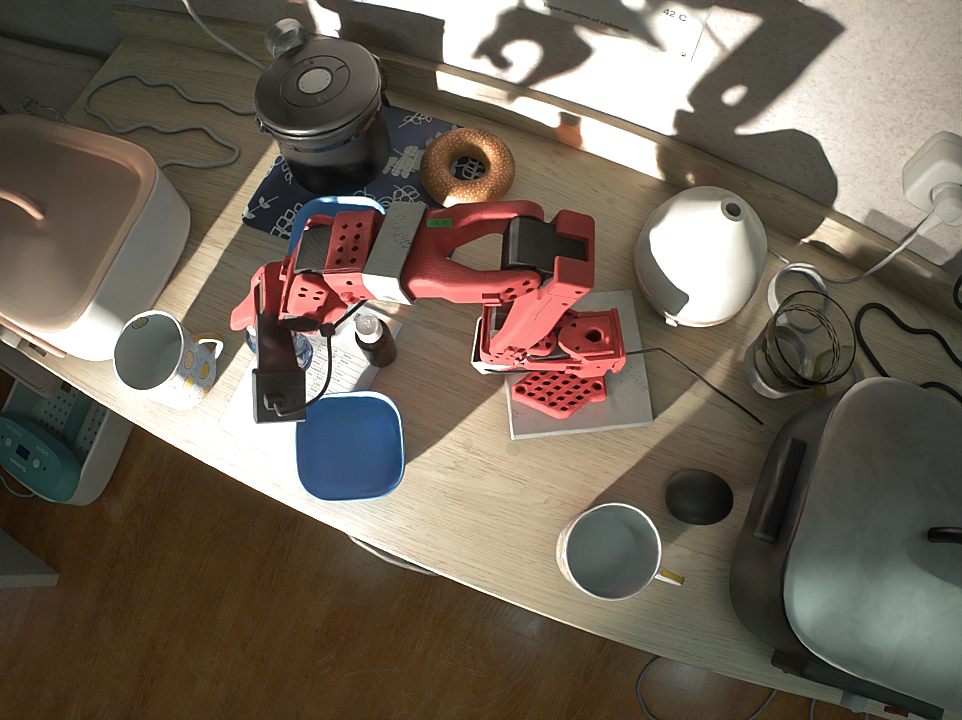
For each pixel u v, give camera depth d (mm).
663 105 581
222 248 652
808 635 389
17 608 1306
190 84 727
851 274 640
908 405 433
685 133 605
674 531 564
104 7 730
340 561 1366
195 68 735
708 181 636
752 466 580
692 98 553
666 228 534
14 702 1234
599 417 578
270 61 729
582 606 545
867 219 582
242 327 502
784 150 558
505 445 589
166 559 1360
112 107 722
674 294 553
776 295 613
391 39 641
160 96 723
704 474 559
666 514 568
